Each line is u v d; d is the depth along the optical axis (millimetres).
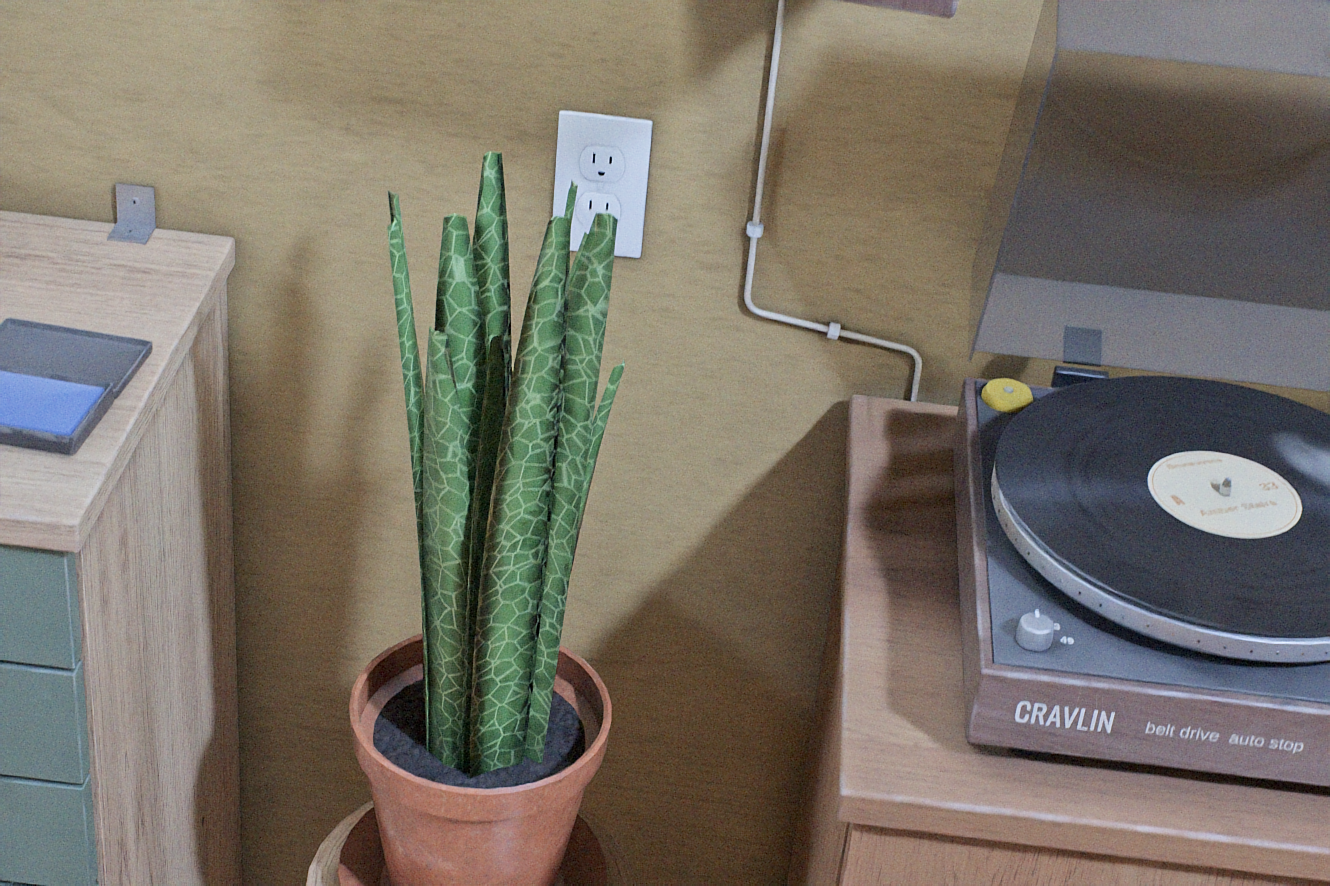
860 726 1384
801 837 1863
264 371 1780
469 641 1528
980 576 1401
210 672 1841
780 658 1890
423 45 1616
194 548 1732
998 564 1410
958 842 1360
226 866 2000
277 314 1750
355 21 1611
